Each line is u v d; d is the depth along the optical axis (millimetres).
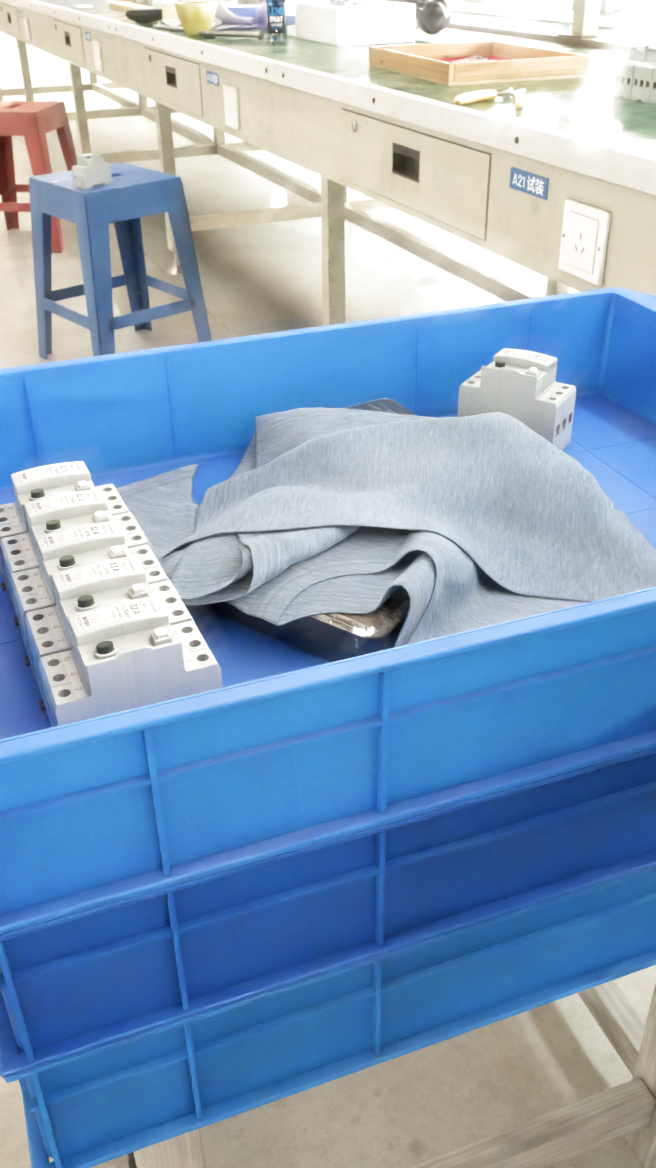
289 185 3928
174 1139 658
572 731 501
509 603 619
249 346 772
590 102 1474
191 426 788
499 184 1405
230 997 501
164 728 412
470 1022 591
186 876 447
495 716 477
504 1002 602
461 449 698
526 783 497
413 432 710
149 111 5498
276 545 588
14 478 627
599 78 1709
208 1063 532
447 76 1649
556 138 1238
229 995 502
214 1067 535
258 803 451
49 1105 497
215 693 412
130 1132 538
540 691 479
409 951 544
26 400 734
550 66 1695
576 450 805
